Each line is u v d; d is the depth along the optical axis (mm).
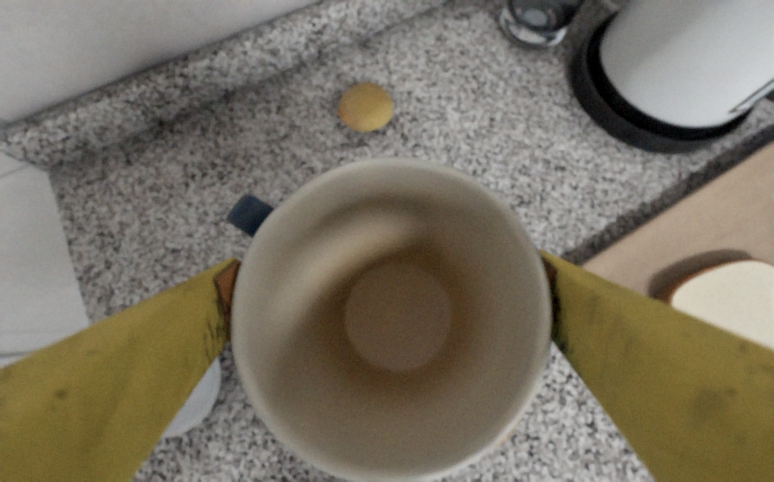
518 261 99
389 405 117
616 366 65
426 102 349
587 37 346
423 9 379
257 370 93
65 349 56
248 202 118
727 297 262
